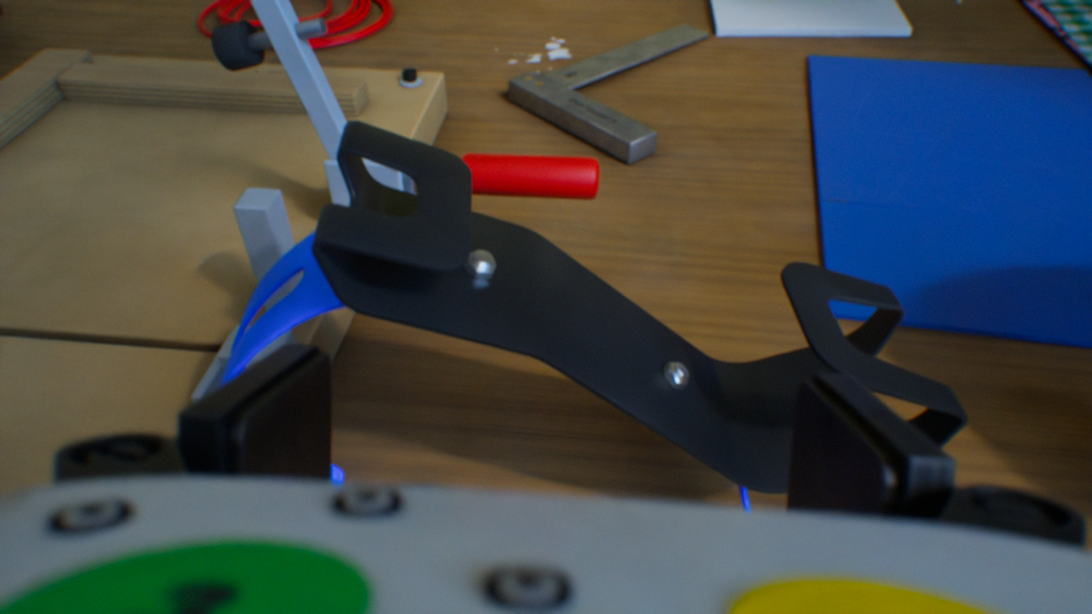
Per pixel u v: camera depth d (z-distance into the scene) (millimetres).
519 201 396
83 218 350
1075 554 65
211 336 293
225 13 572
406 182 332
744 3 562
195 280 317
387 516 61
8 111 399
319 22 285
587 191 308
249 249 276
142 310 304
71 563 52
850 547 61
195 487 68
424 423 291
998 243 358
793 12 548
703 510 68
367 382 307
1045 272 342
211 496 65
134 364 283
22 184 371
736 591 51
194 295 310
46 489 67
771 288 343
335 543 55
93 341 299
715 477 271
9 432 262
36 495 66
